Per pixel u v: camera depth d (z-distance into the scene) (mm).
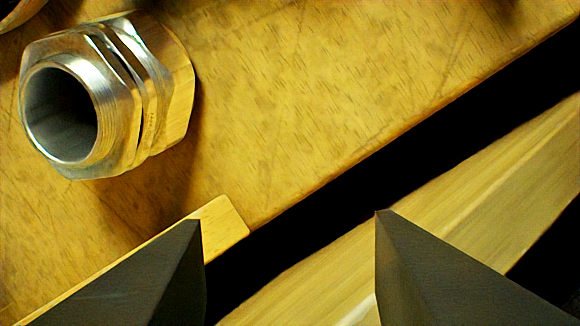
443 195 351
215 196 458
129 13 431
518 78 878
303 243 603
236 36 429
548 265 372
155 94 415
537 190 303
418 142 956
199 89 446
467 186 329
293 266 480
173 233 123
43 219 512
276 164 439
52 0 469
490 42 380
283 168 438
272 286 447
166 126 430
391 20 395
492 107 697
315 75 418
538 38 372
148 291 108
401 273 114
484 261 272
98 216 494
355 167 900
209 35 435
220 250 439
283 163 437
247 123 439
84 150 431
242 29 427
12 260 532
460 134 636
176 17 440
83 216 499
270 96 430
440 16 386
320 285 329
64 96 442
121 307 105
